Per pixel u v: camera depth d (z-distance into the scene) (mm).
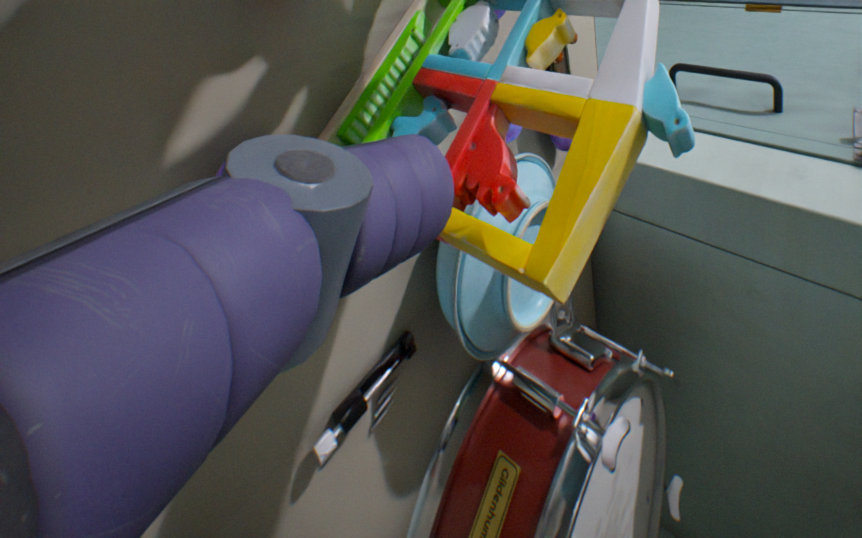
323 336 60
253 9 244
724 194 461
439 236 205
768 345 468
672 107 187
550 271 161
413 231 73
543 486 332
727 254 474
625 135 184
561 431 357
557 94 213
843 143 496
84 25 190
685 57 775
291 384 267
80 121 190
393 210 69
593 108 198
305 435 276
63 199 186
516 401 383
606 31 960
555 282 164
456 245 199
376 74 295
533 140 469
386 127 257
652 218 521
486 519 328
